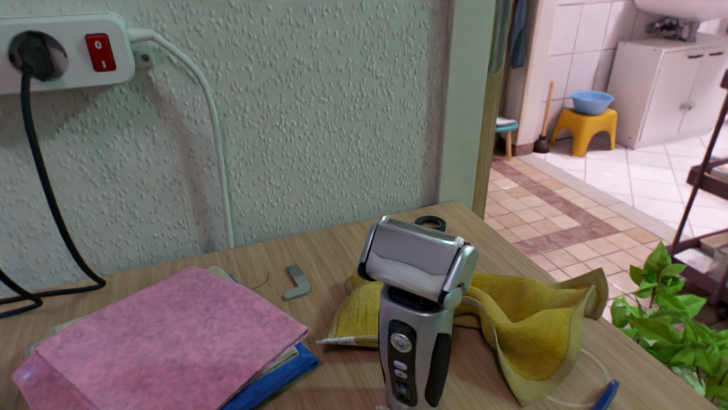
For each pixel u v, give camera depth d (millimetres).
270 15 462
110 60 393
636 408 349
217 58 462
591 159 2636
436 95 570
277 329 387
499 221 2070
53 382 357
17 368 375
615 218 2075
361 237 558
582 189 2321
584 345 403
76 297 471
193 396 332
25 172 445
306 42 486
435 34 534
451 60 542
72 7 402
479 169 699
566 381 371
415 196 627
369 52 515
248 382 350
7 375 386
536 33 2371
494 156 2700
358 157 569
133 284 487
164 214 513
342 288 475
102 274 518
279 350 367
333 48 499
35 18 374
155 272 505
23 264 482
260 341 376
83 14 391
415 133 583
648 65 2556
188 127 481
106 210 488
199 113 479
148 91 452
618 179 2411
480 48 549
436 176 622
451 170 614
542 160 2636
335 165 562
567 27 2552
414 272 265
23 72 334
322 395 363
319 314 443
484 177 710
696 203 2179
